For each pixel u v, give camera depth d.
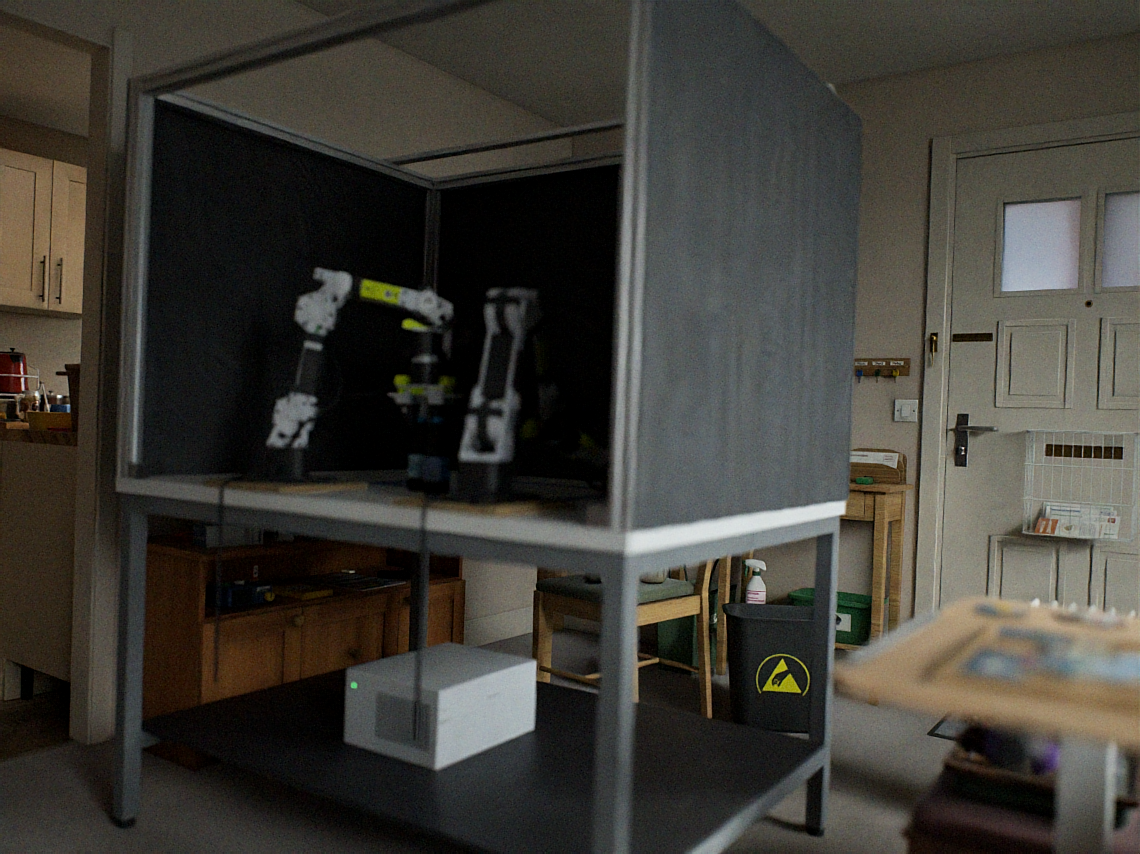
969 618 1.283
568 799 1.903
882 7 3.151
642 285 1.452
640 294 1.457
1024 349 3.448
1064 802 1.312
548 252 2.850
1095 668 0.983
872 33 3.359
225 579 3.080
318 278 2.068
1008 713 0.863
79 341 5.011
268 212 2.570
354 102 3.500
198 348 2.404
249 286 2.523
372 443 2.923
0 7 2.493
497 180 2.903
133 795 2.233
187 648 2.613
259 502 1.938
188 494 2.069
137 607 2.226
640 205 1.453
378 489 2.143
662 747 2.234
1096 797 1.290
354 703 2.174
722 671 3.810
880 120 3.765
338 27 1.841
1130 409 3.251
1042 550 3.410
